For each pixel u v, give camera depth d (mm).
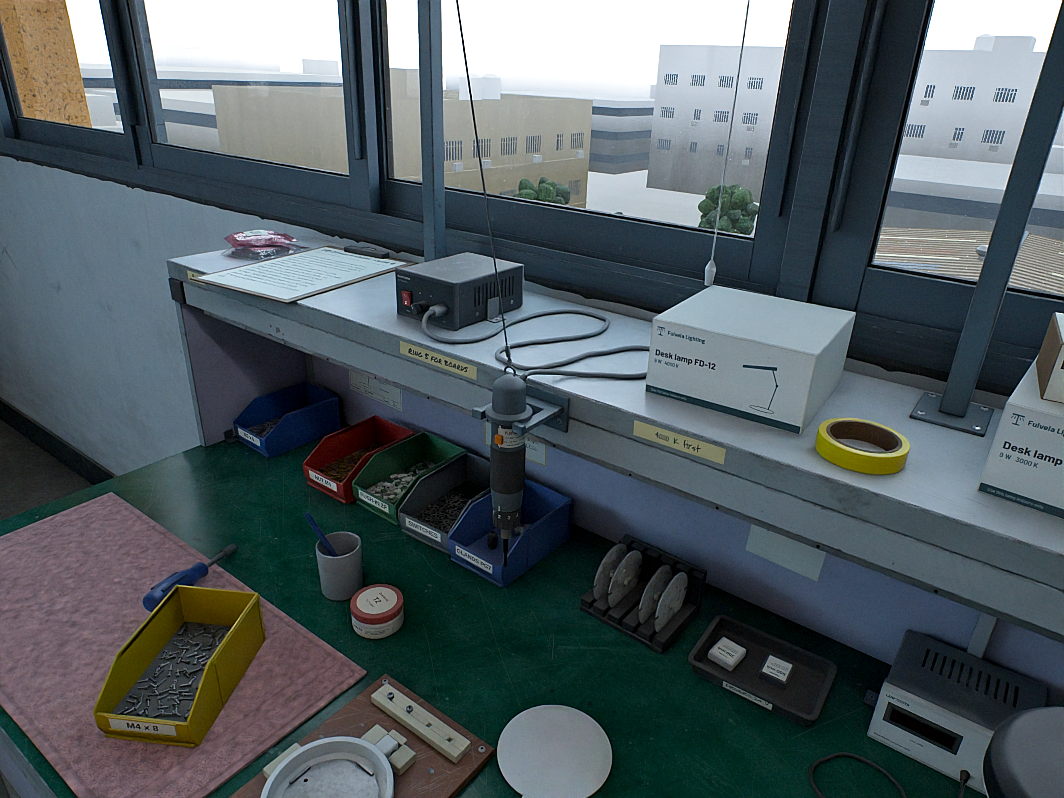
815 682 879
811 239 864
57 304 2321
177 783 721
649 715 827
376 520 1158
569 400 778
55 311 2350
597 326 984
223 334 1315
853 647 940
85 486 2624
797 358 680
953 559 592
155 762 741
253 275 1130
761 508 683
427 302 950
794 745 798
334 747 744
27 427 2879
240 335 1344
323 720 802
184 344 1268
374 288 1106
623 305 1049
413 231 1260
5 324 2681
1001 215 674
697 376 745
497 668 882
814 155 833
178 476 1253
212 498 1195
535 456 1174
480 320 978
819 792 742
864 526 628
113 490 1205
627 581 969
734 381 724
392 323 960
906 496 609
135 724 744
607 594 986
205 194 1612
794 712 813
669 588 914
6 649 871
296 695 827
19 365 2734
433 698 836
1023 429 584
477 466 1216
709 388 742
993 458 605
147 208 1782
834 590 931
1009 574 569
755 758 780
